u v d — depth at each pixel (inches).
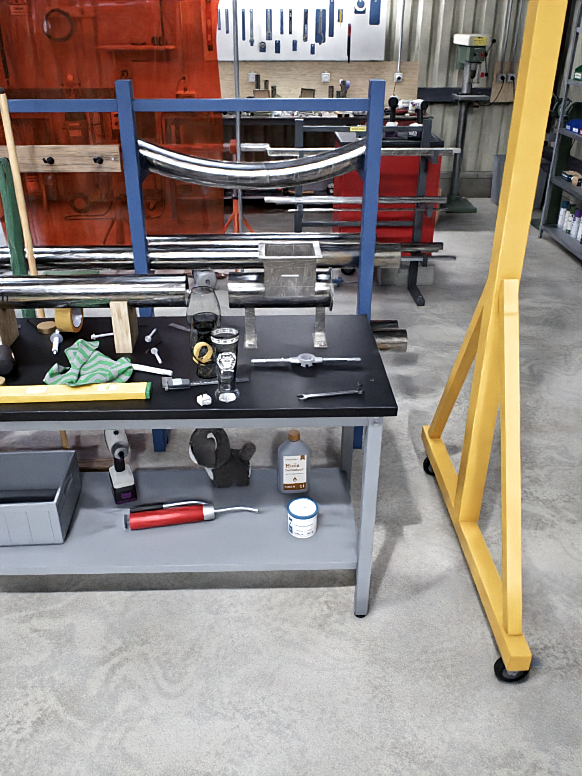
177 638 82.88
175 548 85.44
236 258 104.50
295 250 80.59
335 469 100.28
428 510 104.31
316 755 69.77
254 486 96.66
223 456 93.58
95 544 86.05
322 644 82.12
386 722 73.04
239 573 92.54
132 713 73.94
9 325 81.93
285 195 250.95
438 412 102.21
